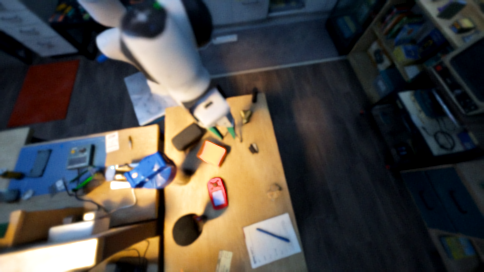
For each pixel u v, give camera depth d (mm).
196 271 647
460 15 1087
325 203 1395
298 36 2082
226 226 700
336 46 1948
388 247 1275
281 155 1549
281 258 656
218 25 2047
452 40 1015
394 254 1259
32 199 719
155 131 820
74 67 1971
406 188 1423
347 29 1853
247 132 850
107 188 728
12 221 494
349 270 1230
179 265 656
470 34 998
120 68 1963
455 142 1120
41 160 773
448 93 972
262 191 747
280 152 1559
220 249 672
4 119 1752
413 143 1392
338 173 1479
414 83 1310
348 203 1391
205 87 306
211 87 307
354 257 1258
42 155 782
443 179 1061
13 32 1662
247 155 807
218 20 1925
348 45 1828
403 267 1229
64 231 516
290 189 1440
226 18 1919
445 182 1053
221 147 752
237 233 690
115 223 678
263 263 645
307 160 1527
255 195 741
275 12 2003
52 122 1726
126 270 618
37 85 1894
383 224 1331
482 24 1010
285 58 1961
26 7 1498
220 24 2040
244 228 690
